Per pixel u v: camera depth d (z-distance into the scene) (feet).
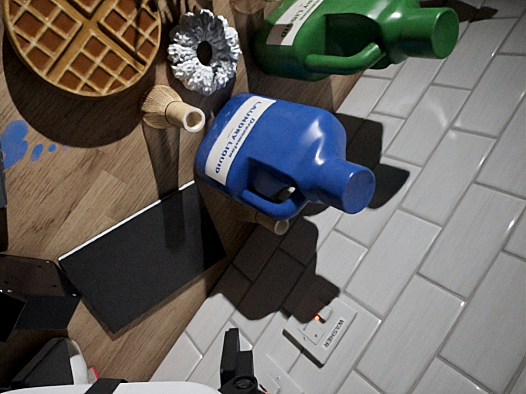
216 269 2.422
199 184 2.153
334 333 1.783
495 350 1.413
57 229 1.795
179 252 2.182
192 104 1.978
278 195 2.509
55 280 1.660
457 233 1.709
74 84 1.533
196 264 2.277
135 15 1.575
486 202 1.697
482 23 2.190
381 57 1.604
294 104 1.754
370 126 2.320
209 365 2.167
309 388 1.767
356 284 1.880
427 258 1.736
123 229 1.946
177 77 1.846
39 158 1.657
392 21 1.516
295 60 1.806
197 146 2.070
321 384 1.744
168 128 1.946
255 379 0.558
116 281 2.016
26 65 1.431
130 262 2.027
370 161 2.192
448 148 1.940
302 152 1.570
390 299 1.748
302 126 1.602
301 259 2.145
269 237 2.367
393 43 1.544
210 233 2.263
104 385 0.483
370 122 2.335
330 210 2.190
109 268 1.970
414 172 1.989
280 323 2.026
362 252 1.943
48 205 1.739
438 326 1.572
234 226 2.394
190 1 1.808
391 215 1.955
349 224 2.070
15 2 1.339
